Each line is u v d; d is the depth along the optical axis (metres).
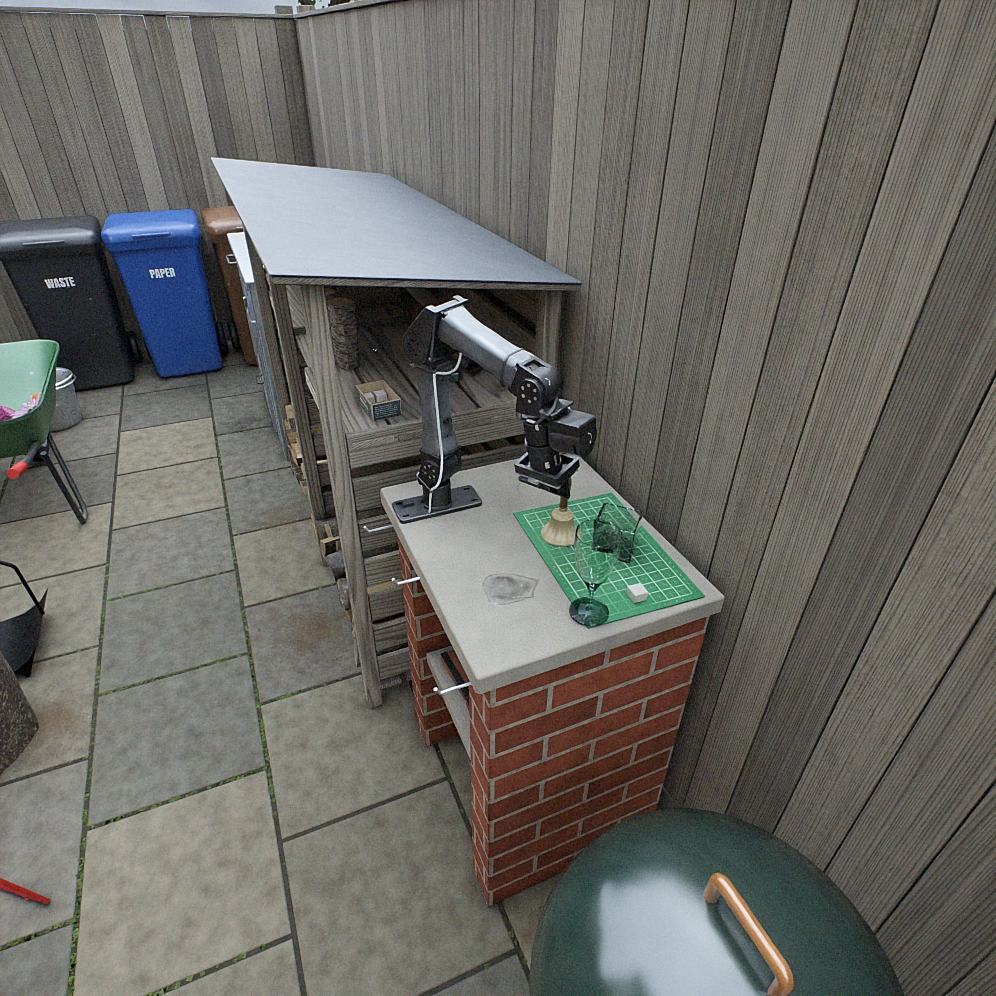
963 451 0.765
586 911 0.820
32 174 3.597
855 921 0.823
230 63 3.683
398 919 1.521
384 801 1.761
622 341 1.368
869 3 0.750
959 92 0.684
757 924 0.714
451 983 1.420
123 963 1.443
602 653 1.164
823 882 0.859
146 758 1.857
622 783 1.476
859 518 0.919
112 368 3.789
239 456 3.226
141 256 3.509
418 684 1.768
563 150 1.415
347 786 1.794
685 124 1.062
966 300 0.724
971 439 0.753
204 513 2.830
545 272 1.478
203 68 3.647
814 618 1.040
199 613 2.332
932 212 0.736
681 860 0.839
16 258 3.275
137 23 3.440
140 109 3.633
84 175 3.690
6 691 1.803
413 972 1.434
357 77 2.778
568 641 1.104
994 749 0.810
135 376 3.986
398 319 2.145
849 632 0.981
